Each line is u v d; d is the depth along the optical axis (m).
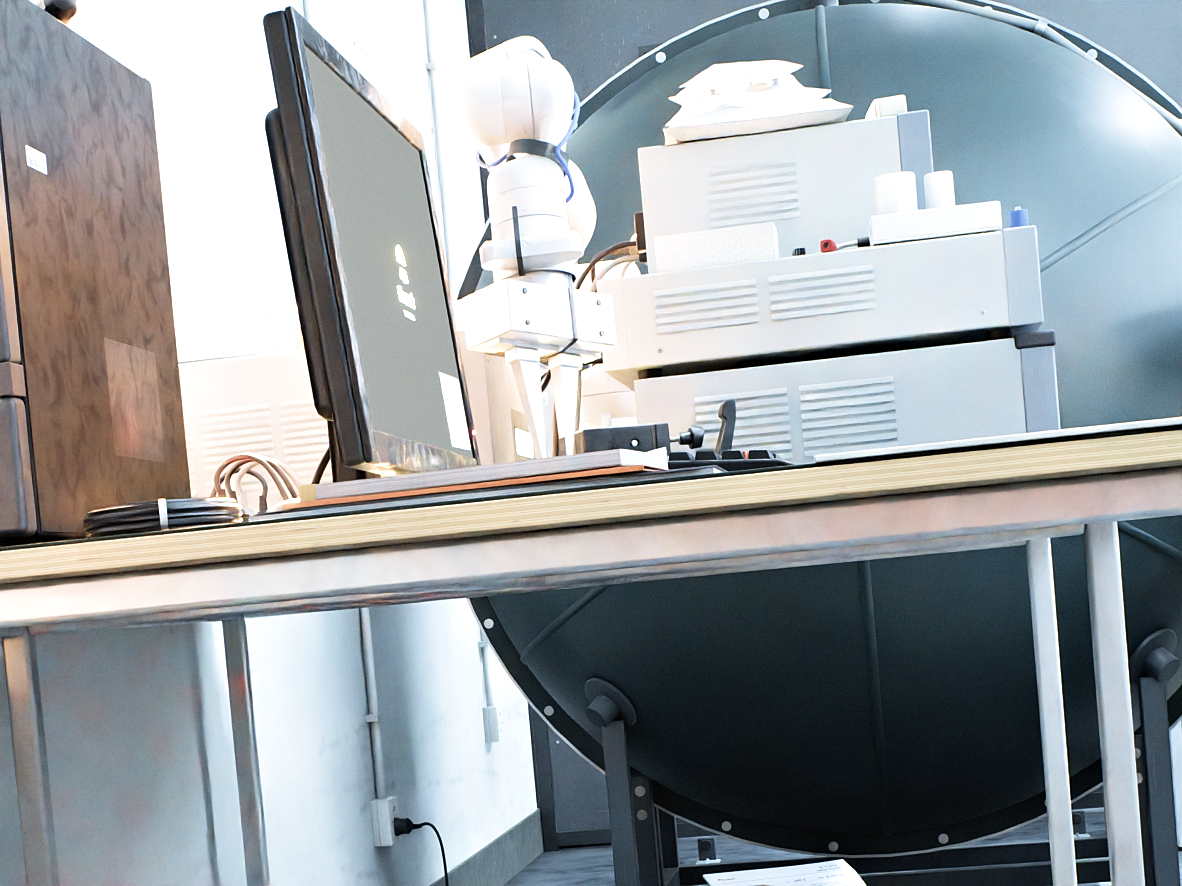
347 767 4.223
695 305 2.274
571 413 2.114
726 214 2.364
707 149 2.364
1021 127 3.699
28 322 1.628
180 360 3.384
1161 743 3.845
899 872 4.407
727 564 2.320
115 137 1.859
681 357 2.281
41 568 1.501
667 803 4.419
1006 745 3.880
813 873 3.185
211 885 3.324
